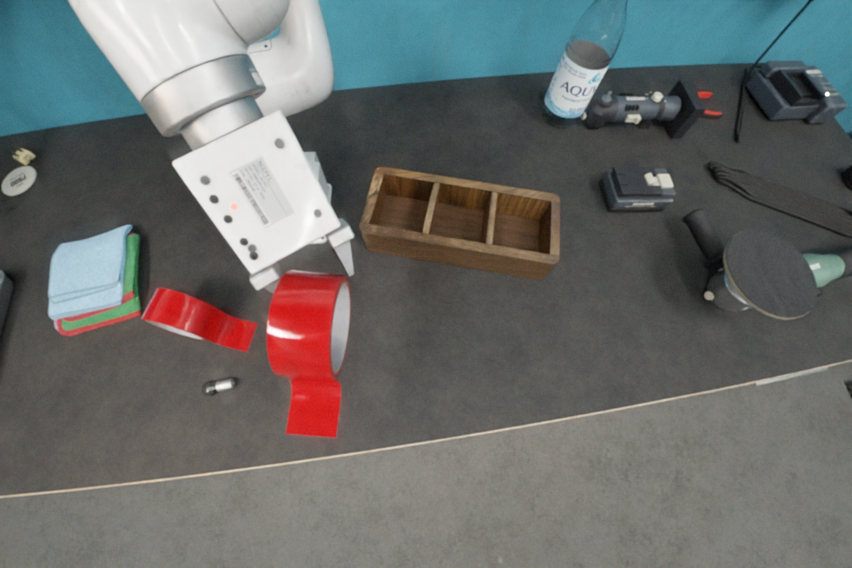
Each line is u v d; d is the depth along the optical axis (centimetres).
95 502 120.7
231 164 21.4
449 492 124.0
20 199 62.8
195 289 56.0
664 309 55.4
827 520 119.1
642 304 55.7
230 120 20.6
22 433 47.2
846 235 60.8
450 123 70.3
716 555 115.8
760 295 45.3
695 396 137.0
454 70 74.7
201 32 17.9
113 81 64.9
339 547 117.2
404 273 57.4
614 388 50.6
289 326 24.6
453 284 56.7
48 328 53.2
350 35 64.8
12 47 55.7
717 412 134.6
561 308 55.3
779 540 117.1
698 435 131.3
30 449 46.4
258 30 19.6
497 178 65.0
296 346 24.8
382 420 48.8
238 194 22.2
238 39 19.5
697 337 53.6
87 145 67.9
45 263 57.7
